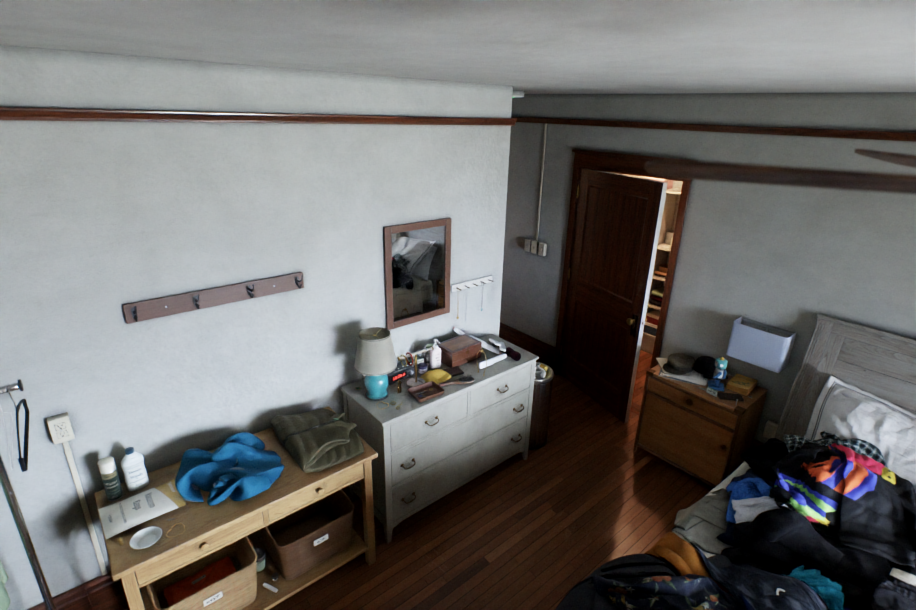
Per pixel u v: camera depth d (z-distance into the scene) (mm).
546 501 3299
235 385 2566
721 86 2594
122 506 2122
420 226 3036
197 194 2207
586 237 4301
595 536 3037
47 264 1931
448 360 3220
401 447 2793
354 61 1845
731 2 722
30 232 1872
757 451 2832
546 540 2997
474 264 3465
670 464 3691
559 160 4385
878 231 2806
